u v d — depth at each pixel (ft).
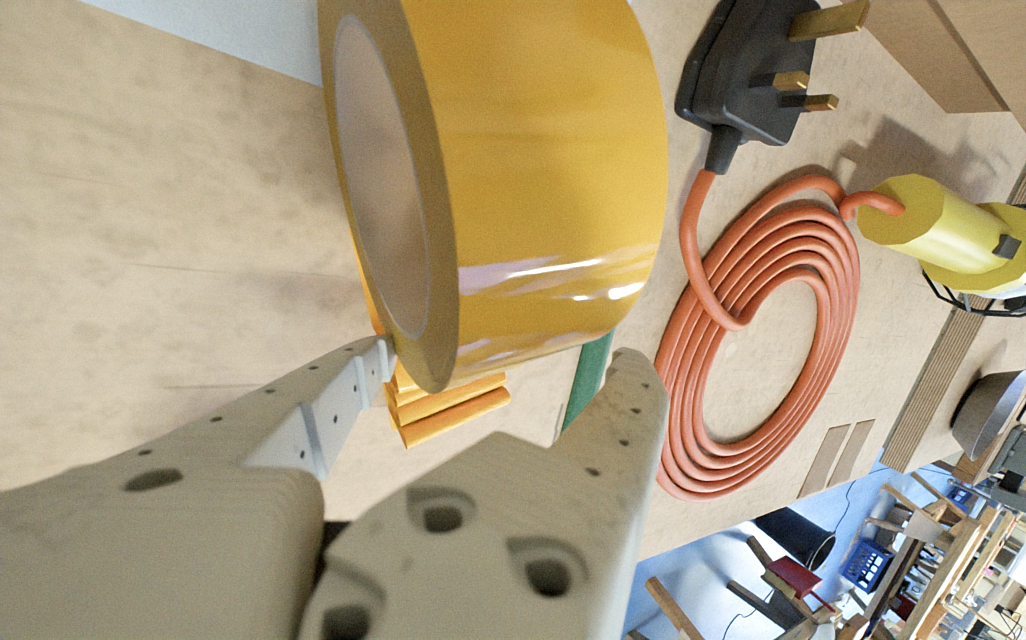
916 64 0.782
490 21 0.182
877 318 1.157
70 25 0.285
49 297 0.324
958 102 0.890
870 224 0.792
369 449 0.506
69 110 0.297
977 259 0.863
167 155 0.330
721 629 10.579
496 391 0.495
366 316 0.451
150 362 0.369
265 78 0.344
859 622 7.882
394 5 0.174
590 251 0.221
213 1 0.314
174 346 0.374
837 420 1.266
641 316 0.670
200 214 0.352
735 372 0.874
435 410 0.458
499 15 0.184
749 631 11.839
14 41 0.275
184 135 0.331
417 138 0.189
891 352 1.304
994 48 0.600
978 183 1.198
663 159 0.225
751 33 0.484
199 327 0.379
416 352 0.297
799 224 0.779
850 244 0.892
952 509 14.349
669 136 0.576
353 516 0.526
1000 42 0.586
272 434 0.218
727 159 0.572
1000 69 0.646
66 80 0.292
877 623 15.522
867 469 1.601
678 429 0.793
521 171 0.186
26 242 0.308
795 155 0.731
